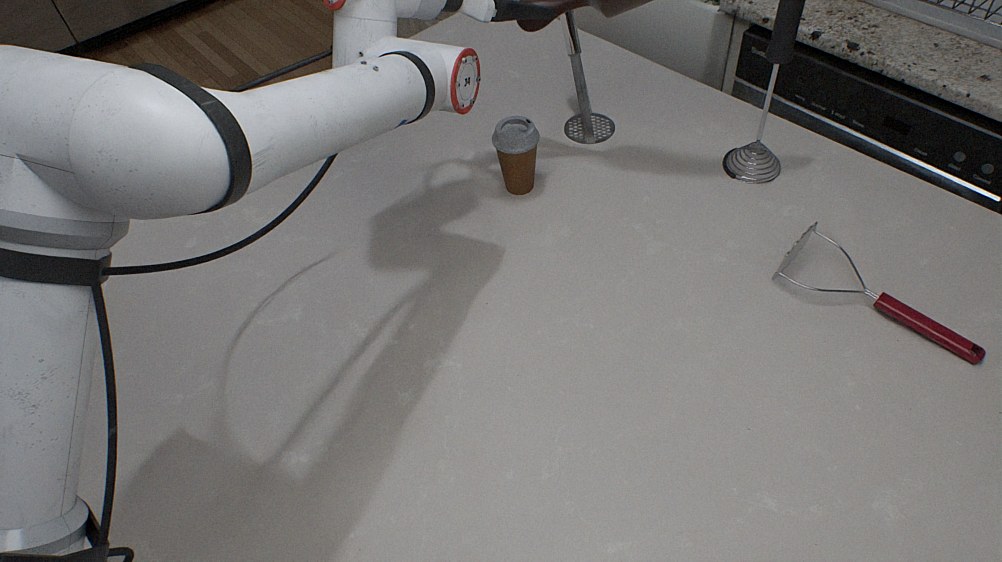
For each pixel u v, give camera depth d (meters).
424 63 0.766
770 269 1.016
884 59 1.275
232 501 0.837
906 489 0.786
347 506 0.822
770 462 0.819
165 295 1.073
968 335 0.916
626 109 1.303
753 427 0.851
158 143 0.488
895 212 1.074
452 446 0.864
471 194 1.176
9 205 0.515
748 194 1.125
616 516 0.790
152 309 1.055
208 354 0.989
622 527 0.781
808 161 1.167
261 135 0.535
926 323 0.904
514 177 1.129
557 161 1.217
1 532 0.562
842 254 1.025
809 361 0.907
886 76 1.288
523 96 1.356
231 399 0.935
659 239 1.073
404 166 1.239
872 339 0.923
